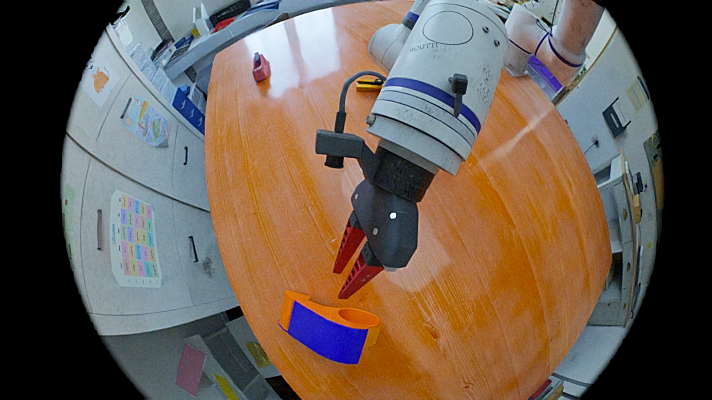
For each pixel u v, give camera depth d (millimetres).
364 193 196
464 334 251
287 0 863
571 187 348
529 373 170
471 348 238
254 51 527
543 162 373
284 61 483
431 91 112
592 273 241
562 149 395
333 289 288
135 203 279
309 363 236
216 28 758
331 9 650
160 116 469
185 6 522
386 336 259
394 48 244
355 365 238
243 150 375
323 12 637
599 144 643
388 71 283
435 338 254
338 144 133
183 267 422
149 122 389
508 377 185
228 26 786
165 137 507
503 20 1787
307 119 398
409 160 142
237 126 399
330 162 148
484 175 356
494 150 378
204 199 734
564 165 374
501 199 339
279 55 499
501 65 111
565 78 286
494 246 307
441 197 341
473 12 87
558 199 336
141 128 338
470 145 133
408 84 120
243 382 455
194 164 725
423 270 298
